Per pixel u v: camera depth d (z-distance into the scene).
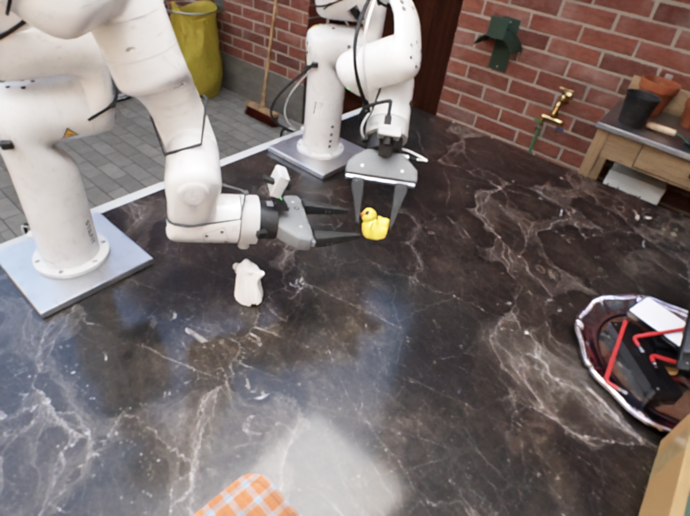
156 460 0.563
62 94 0.632
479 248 0.984
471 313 0.826
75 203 0.722
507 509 0.560
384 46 0.718
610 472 0.611
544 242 1.028
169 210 0.631
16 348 0.665
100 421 0.594
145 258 0.827
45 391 0.618
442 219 1.057
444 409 0.665
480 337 0.783
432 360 0.733
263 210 0.694
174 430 0.596
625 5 1.918
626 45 1.978
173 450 0.575
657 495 0.547
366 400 0.663
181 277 0.820
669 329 0.782
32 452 0.552
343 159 1.203
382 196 1.108
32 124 0.616
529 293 0.886
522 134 2.451
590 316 0.837
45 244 0.737
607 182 2.063
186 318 0.747
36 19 0.409
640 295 0.888
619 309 0.868
